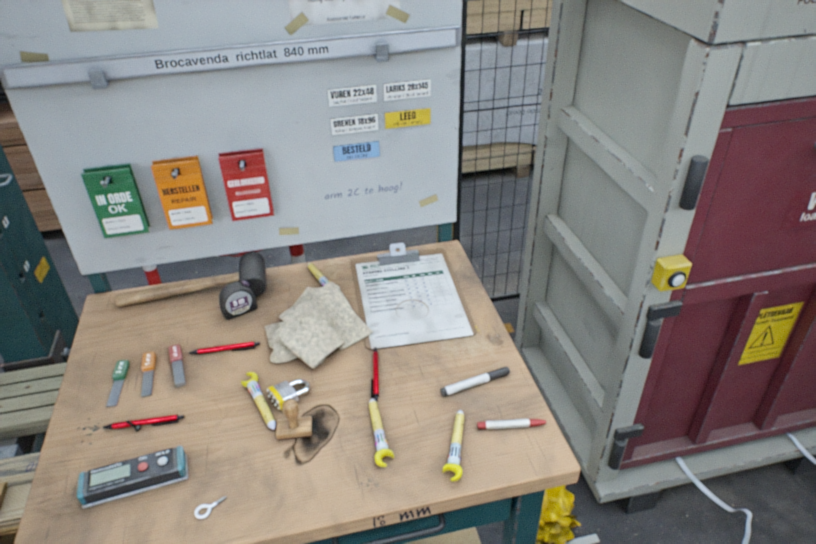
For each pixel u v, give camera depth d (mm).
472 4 3077
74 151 1216
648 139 1446
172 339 1289
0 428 1634
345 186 1394
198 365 1226
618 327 1630
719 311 1593
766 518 1912
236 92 1220
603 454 1777
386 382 1179
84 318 1349
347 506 970
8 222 1735
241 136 1274
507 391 1154
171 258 1400
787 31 1112
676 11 1165
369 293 1392
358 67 1246
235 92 1220
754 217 1380
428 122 1346
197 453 1057
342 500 979
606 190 1673
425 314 1329
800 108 1224
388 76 1270
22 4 1055
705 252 1409
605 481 1868
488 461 1031
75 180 1249
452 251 1522
